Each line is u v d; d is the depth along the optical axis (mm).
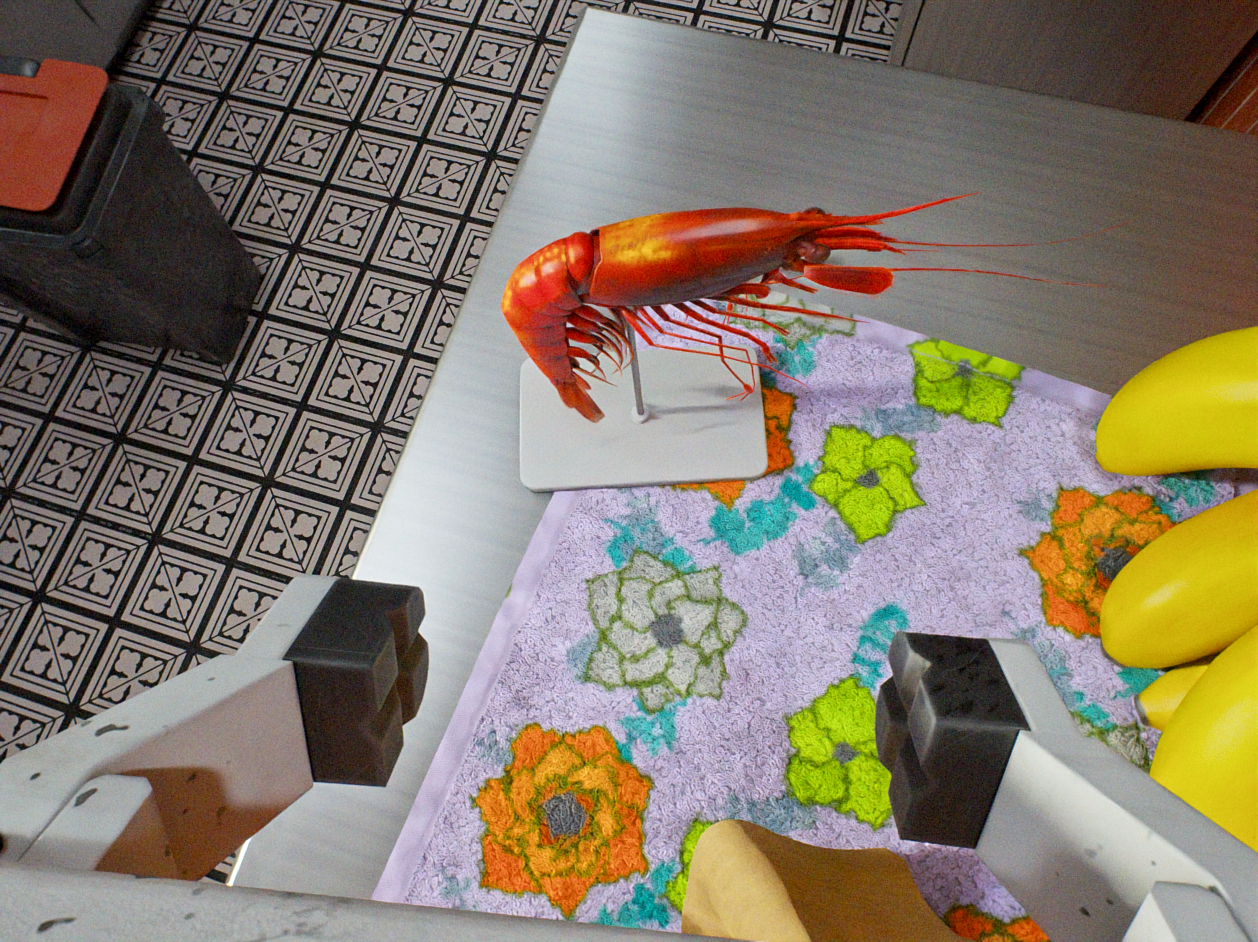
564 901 265
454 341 333
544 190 353
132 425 1513
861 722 277
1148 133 345
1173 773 225
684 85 366
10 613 1417
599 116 363
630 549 299
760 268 204
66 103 1107
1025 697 86
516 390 325
